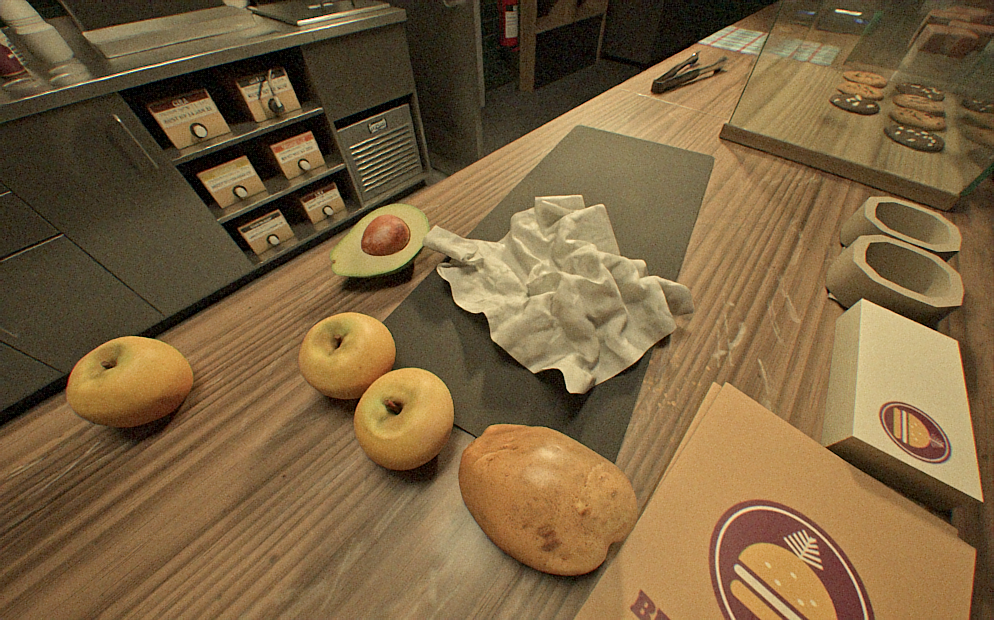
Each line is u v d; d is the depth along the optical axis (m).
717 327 0.357
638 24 3.382
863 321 0.319
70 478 0.261
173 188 1.197
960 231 0.462
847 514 0.233
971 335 0.349
